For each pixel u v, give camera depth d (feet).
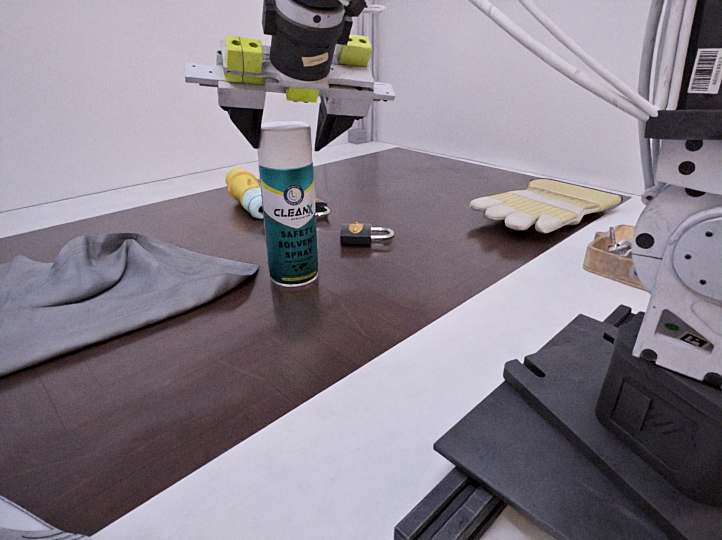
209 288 1.721
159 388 1.316
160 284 1.775
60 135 2.702
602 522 0.832
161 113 3.055
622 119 2.820
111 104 2.834
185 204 2.731
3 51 2.409
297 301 1.742
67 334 1.484
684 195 0.740
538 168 3.302
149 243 2.066
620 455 0.924
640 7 2.581
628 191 2.922
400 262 2.038
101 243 1.895
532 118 3.220
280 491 1.023
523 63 3.146
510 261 2.046
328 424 1.199
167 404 1.259
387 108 4.143
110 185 2.979
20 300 1.650
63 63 2.602
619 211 2.626
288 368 1.394
